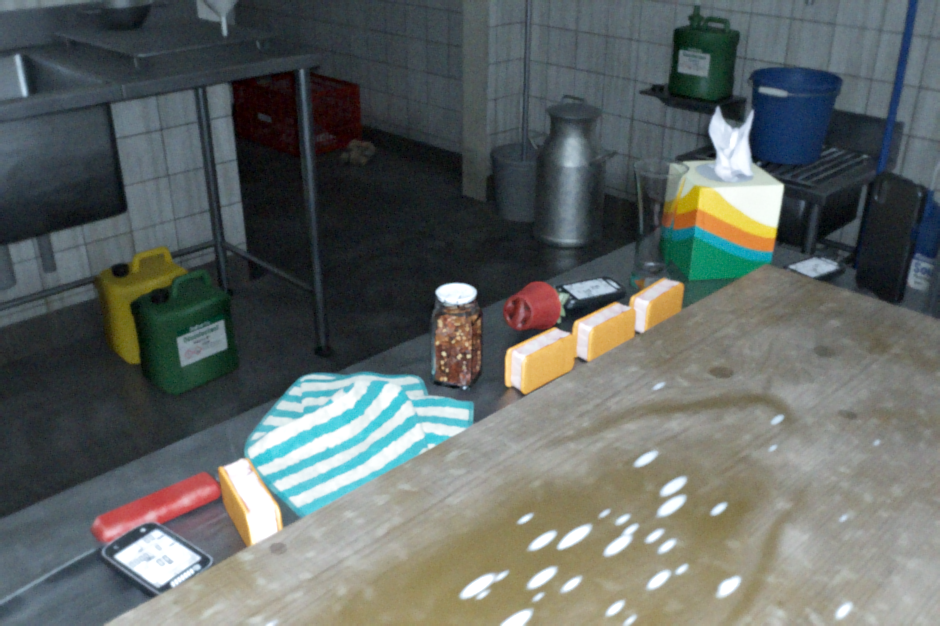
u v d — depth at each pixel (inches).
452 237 141.25
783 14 115.50
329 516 27.24
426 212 151.31
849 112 112.74
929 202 101.79
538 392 33.70
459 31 158.54
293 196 158.36
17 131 75.03
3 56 90.73
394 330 113.11
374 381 33.62
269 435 31.75
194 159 113.98
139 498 29.66
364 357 106.91
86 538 27.23
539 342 35.98
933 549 25.92
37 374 102.90
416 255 134.72
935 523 26.96
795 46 115.71
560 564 25.34
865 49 109.42
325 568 25.21
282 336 111.54
